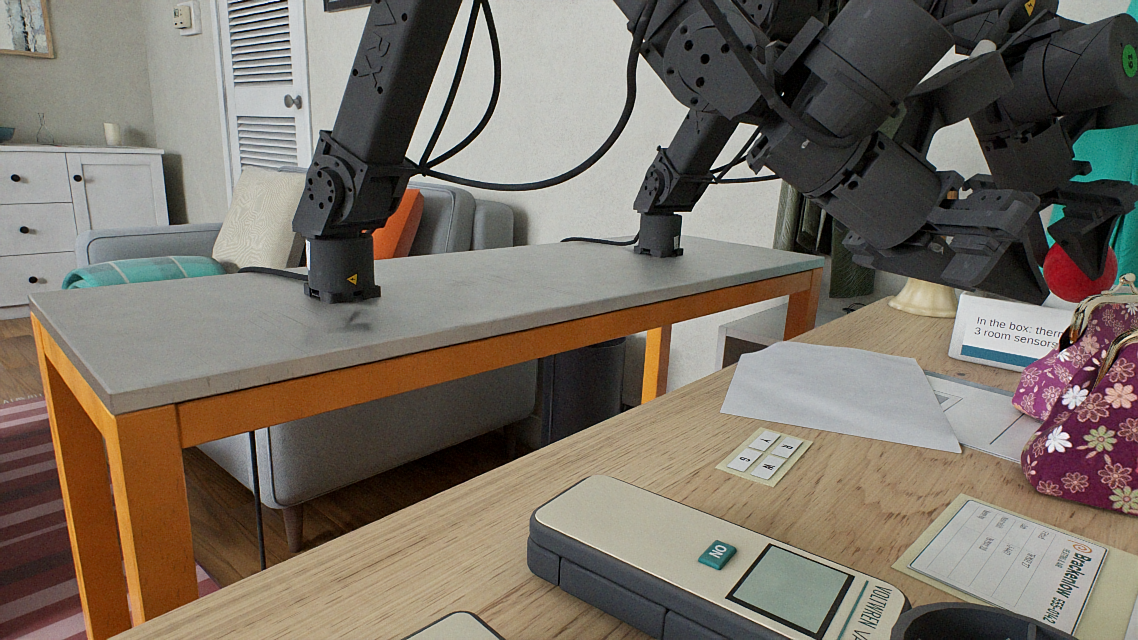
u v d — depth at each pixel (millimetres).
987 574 291
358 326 548
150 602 435
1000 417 470
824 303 1419
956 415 469
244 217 2135
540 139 1872
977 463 401
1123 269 964
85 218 3281
